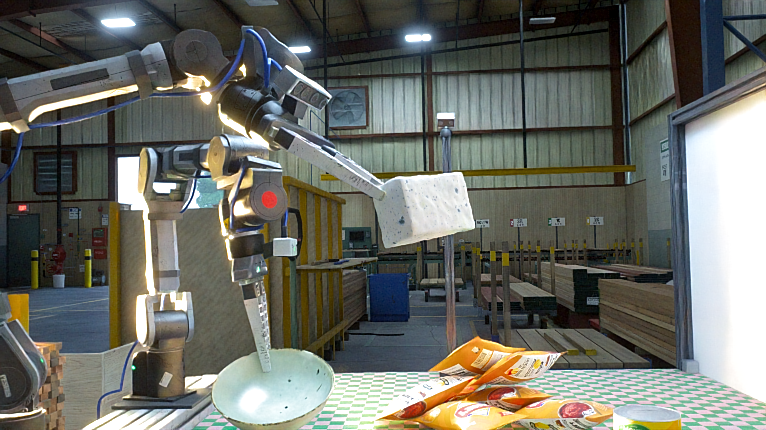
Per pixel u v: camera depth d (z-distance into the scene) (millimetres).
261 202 923
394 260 16805
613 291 5330
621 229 18413
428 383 1169
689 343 1585
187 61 801
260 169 931
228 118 835
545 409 1075
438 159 19107
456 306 11077
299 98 808
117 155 19756
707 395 1335
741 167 1332
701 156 1516
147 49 803
